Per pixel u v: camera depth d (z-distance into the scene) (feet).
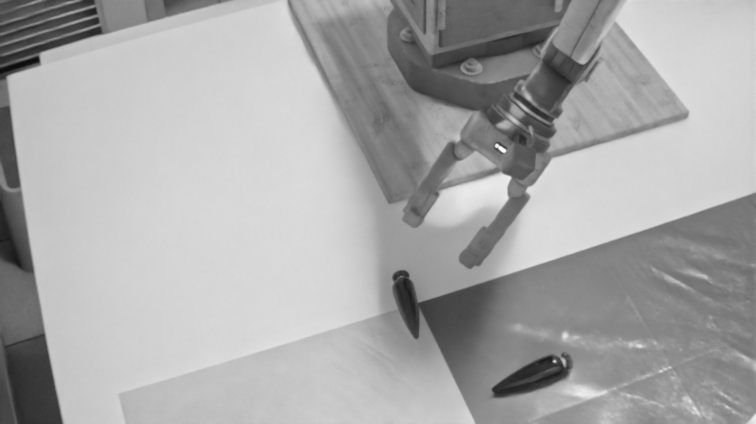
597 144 3.883
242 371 3.254
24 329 6.797
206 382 3.228
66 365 3.276
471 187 3.751
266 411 3.156
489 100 3.905
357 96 4.016
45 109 4.091
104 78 4.203
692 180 3.753
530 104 3.115
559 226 3.621
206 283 3.490
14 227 6.854
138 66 4.244
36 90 4.172
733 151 3.849
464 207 3.689
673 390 3.163
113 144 3.943
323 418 3.137
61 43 7.776
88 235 3.641
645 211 3.658
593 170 3.795
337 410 3.155
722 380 3.178
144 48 4.322
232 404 3.174
